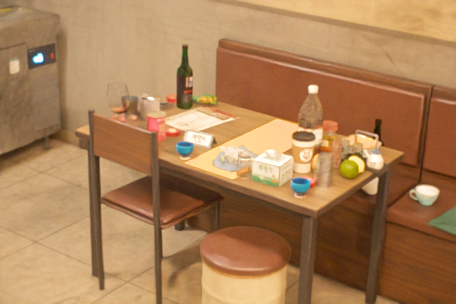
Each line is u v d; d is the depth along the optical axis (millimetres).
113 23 4912
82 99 5252
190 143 3469
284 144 3620
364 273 3912
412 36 3860
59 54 5252
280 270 3301
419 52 3868
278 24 4262
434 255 3670
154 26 4738
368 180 3361
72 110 5334
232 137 3682
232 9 4397
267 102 4329
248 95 4386
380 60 3993
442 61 3816
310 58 4180
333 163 3415
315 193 3192
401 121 3921
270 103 4320
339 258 3969
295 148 3326
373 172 3381
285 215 4079
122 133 3446
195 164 3397
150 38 4782
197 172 3352
